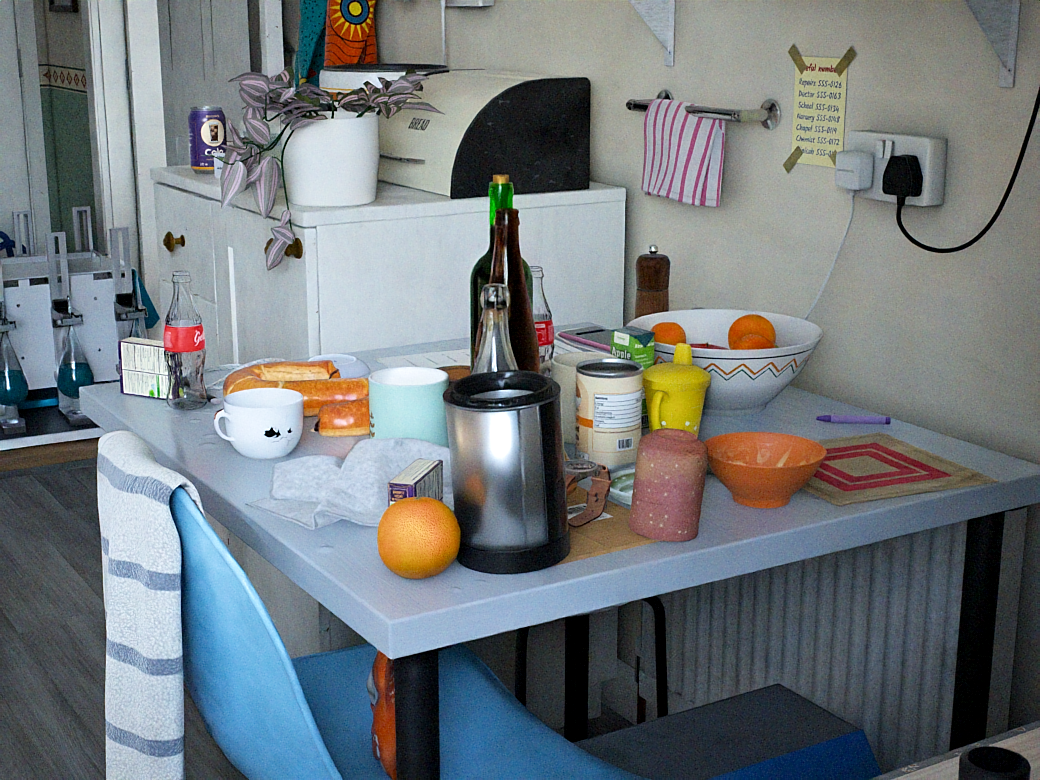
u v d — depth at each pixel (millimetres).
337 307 2299
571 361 1841
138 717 1448
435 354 2251
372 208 2289
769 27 2196
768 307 2281
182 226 2710
